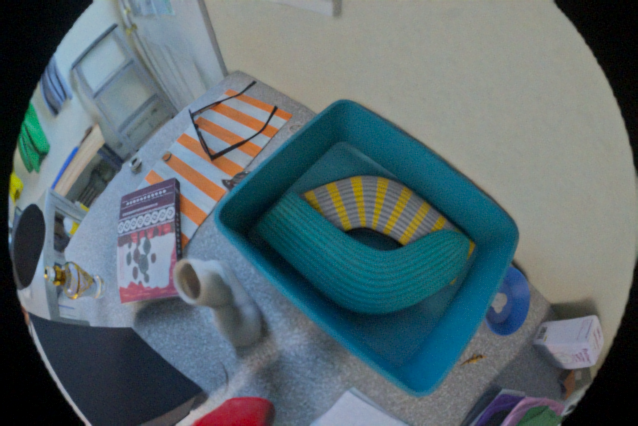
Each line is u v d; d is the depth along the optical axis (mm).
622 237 105
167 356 282
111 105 1134
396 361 285
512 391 229
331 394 273
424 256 306
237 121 424
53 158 859
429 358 248
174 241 322
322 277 297
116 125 1201
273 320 309
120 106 1209
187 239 344
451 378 275
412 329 302
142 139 1551
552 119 145
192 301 226
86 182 1269
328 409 265
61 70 520
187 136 415
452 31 162
